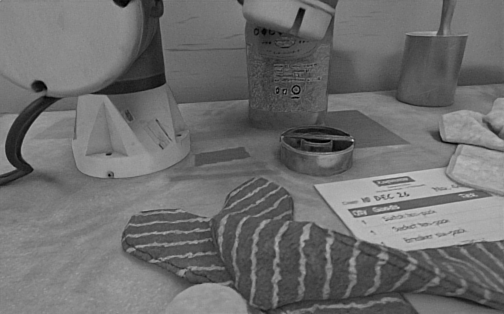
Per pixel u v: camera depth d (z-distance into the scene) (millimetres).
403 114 489
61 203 285
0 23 165
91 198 291
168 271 207
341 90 636
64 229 250
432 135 408
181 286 195
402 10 595
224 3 549
